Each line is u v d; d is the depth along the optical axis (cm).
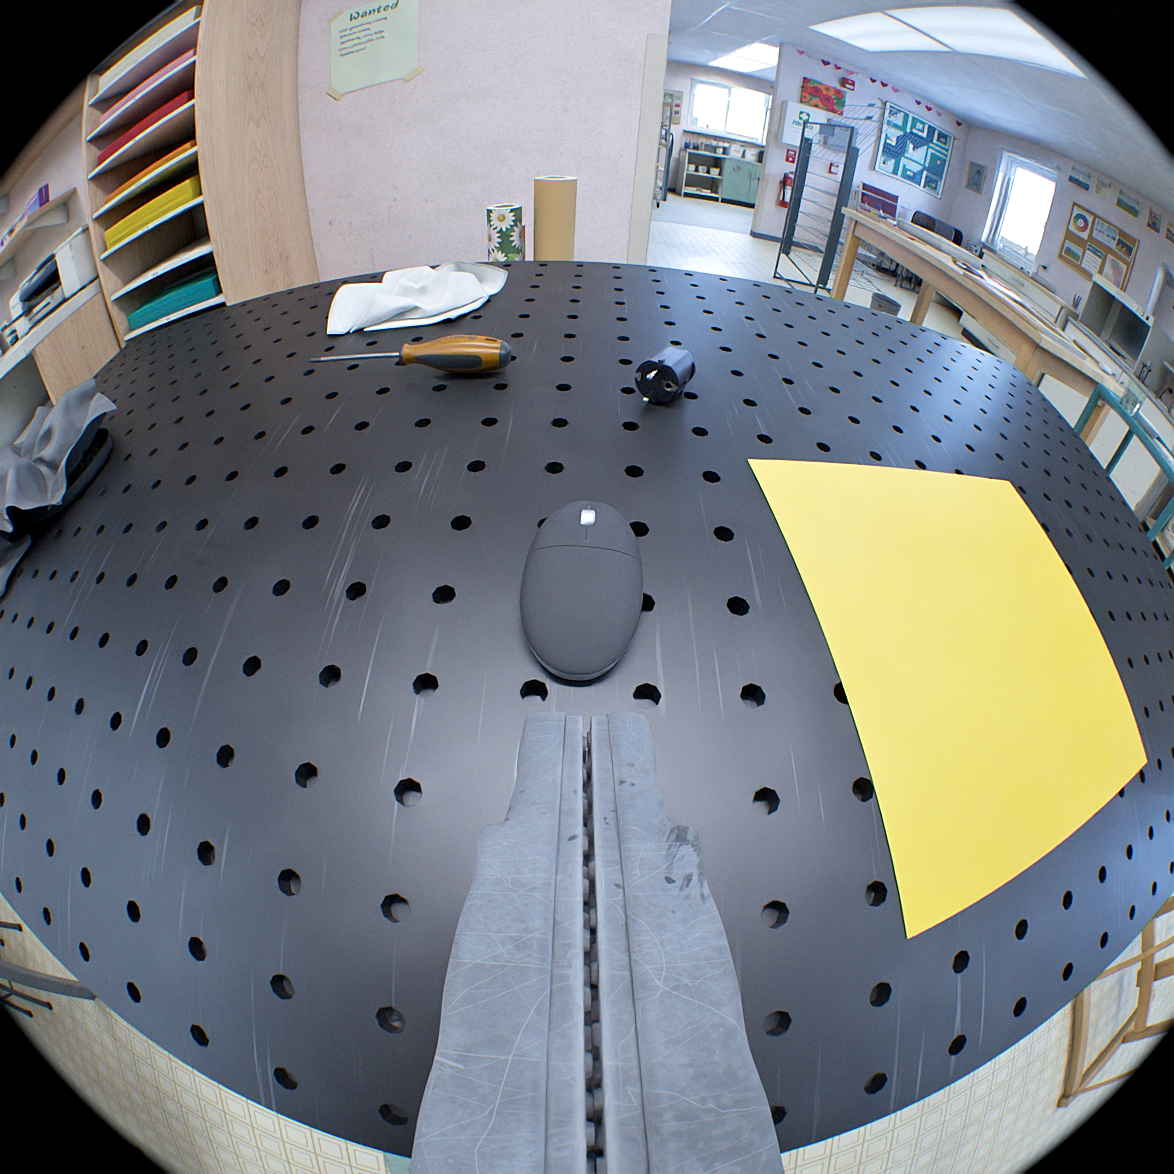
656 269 59.3
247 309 54.6
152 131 27.4
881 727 21.2
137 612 22.4
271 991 12.1
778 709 21.9
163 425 35.4
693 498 30.0
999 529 31.2
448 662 22.5
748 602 25.5
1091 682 22.6
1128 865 13.6
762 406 37.5
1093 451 183.2
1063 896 14.6
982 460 37.5
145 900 12.7
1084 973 10.1
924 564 28.0
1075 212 145.3
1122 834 15.2
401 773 19.1
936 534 29.9
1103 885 13.5
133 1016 7.9
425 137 72.5
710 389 38.4
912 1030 11.7
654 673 22.8
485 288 51.3
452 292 45.3
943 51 84.2
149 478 30.3
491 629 23.7
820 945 15.2
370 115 64.3
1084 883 14.1
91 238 38.5
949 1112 34.1
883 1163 29.1
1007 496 34.3
